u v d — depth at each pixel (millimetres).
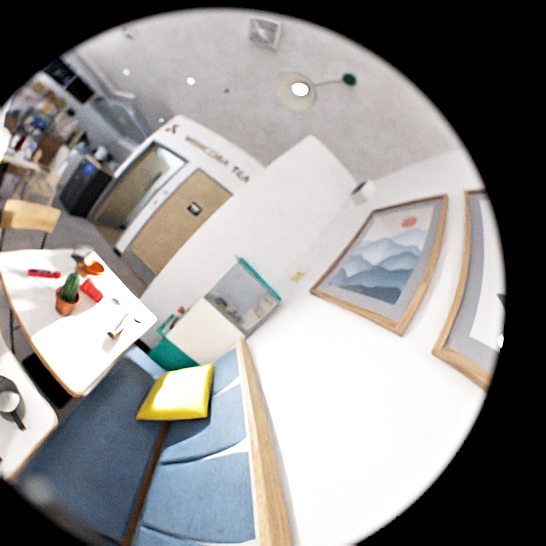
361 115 371
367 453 112
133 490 218
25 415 94
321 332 511
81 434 282
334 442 192
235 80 700
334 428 221
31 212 414
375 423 151
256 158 2019
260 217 1191
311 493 114
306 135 1003
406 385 143
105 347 441
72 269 527
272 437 325
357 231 656
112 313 586
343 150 837
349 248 664
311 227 1185
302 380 424
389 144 389
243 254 1260
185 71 689
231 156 2092
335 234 949
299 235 1207
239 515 111
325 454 182
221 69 576
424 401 81
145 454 396
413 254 269
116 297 675
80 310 447
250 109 1083
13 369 130
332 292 586
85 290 496
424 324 169
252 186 1136
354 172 952
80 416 336
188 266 1294
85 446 256
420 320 185
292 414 348
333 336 447
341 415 235
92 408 404
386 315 290
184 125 1930
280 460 243
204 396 570
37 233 1039
